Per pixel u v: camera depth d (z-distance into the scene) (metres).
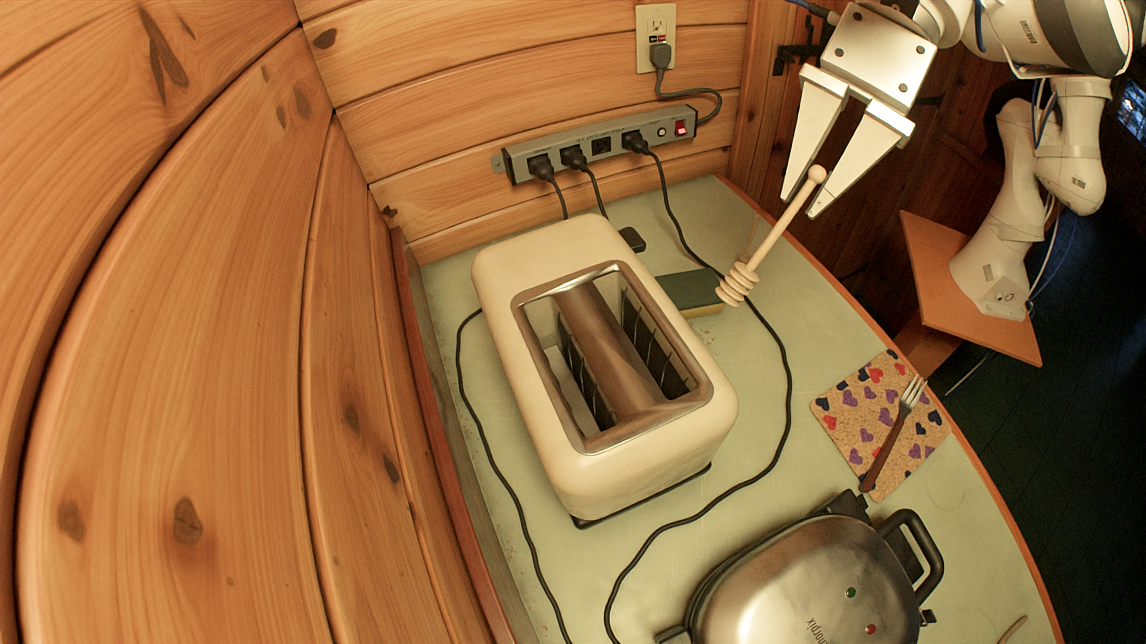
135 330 0.081
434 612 0.212
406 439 0.331
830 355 0.519
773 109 0.697
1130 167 1.619
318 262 0.271
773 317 0.567
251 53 0.202
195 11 0.121
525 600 0.375
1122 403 0.932
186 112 0.123
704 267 0.637
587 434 0.368
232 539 0.092
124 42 0.069
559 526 0.424
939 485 0.378
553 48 0.501
